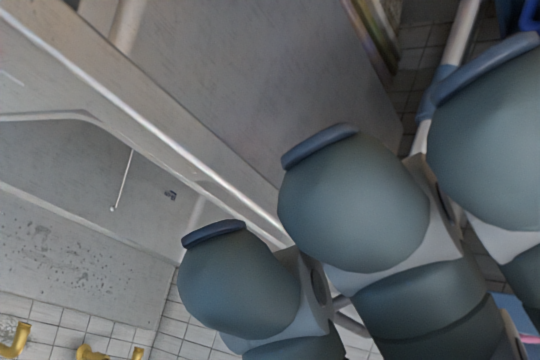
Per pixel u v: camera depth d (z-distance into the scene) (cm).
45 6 37.8
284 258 13.2
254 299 11.4
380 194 9.5
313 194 9.8
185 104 58.8
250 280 11.2
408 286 11.8
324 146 10.1
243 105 66.8
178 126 51.3
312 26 74.1
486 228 9.8
